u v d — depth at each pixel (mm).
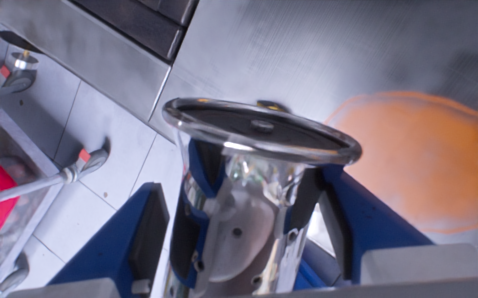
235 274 80
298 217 81
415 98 270
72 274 73
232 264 79
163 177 1115
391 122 278
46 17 397
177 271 86
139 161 1142
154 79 357
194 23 330
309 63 296
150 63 356
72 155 1248
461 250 64
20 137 1090
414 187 279
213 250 80
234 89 325
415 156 276
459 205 270
